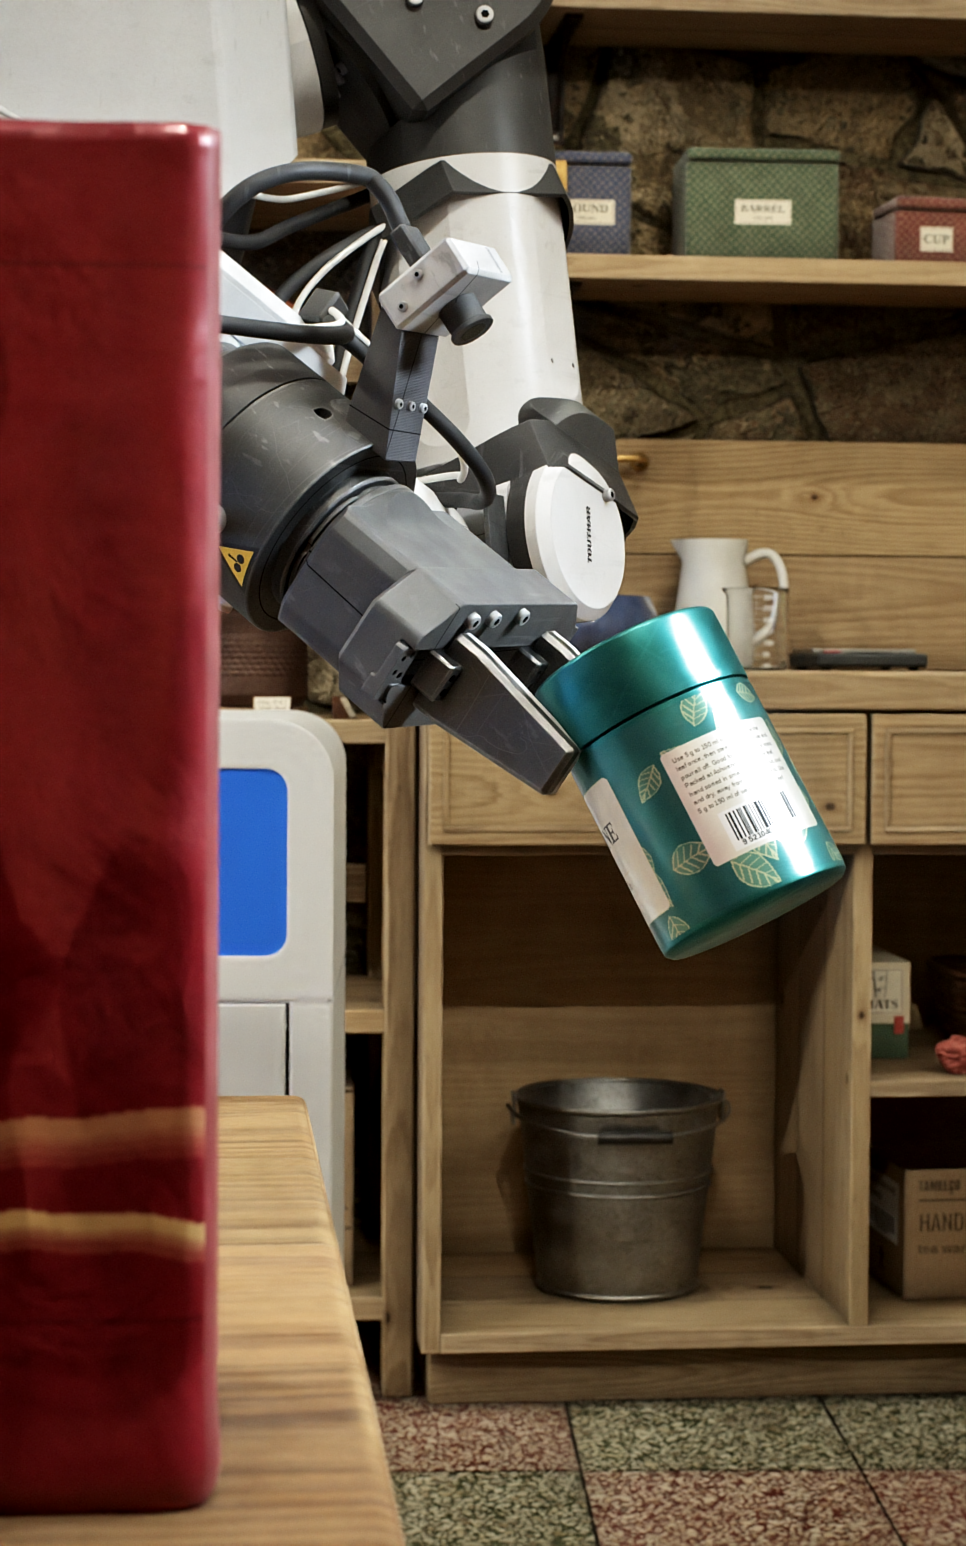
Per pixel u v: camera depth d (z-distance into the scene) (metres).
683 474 3.572
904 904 3.632
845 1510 2.805
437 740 3.106
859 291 3.459
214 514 0.494
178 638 0.490
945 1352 3.255
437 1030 3.137
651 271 3.360
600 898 3.589
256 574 0.996
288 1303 0.657
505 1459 2.975
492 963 3.577
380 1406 3.182
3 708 0.488
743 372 3.614
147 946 0.491
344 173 0.988
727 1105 3.394
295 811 2.218
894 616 3.608
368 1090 3.534
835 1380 3.242
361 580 0.969
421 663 0.970
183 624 0.490
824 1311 3.273
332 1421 0.556
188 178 0.488
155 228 0.487
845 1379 3.243
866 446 3.596
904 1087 3.199
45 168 0.486
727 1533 2.729
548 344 1.276
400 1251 3.212
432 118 1.270
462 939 3.572
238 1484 0.513
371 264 1.272
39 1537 0.482
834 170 3.416
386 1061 3.203
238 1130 0.894
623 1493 2.857
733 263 3.370
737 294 3.495
